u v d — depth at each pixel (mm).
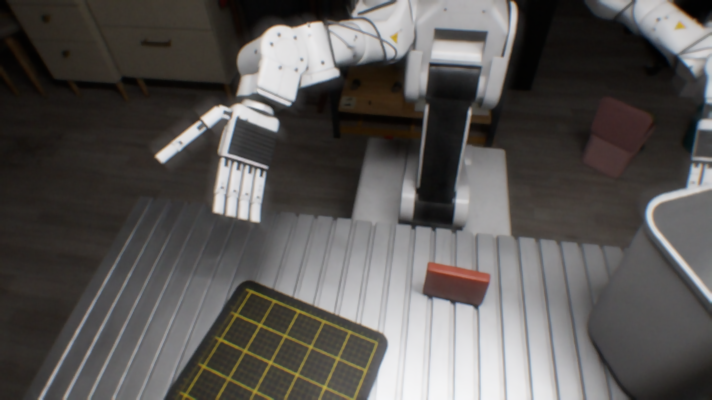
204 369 743
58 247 1897
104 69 2330
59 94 2619
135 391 725
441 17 907
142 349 772
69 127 2416
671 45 879
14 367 1560
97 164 2220
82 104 2546
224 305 829
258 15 2001
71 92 2627
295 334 779
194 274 877
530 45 2267
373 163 1633
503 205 1486
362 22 850
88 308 826
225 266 876
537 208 1944
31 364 1566
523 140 2223
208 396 715
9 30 2268
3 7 2404
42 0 2068
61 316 1685
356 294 827
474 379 721
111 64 2332
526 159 2138
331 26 795
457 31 956
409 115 2113
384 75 2294
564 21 2951
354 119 2371
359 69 2337
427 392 716
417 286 834
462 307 803
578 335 760
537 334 765
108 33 2201
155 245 915
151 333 790
